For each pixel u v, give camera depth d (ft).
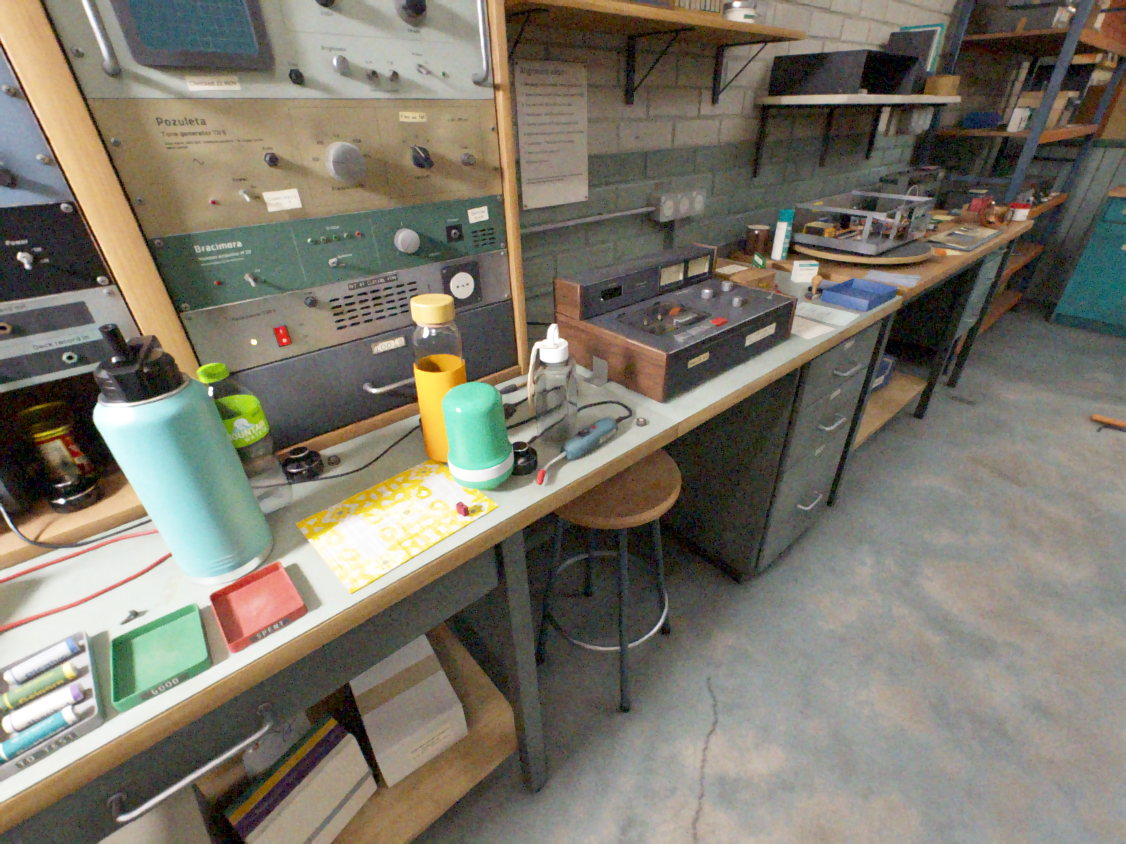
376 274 2.549
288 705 1.912
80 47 1.627
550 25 3.529
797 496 5.002
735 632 4.896
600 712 4.259
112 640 1.649
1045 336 11.041
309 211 2.222
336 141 2.191
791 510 5.044
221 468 1.753
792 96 5.133
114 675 1.557
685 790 3.768
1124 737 4.056
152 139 1.815
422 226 2.578
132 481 1.648
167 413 1.571
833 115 6.513
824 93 5.102
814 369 4.043
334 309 2.445
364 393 2.696
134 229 1.838
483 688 3.838
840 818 3.612
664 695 4.378
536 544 5.835
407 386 2.850
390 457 2.580
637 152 4.648
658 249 5.323
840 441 5.273
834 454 5.306
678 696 4.369
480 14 2.281
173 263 1.982
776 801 3.703
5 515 1.975
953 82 6.389
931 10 7.317
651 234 5.182
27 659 1.608
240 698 1.765
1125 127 19.597
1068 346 10.577
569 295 3.232
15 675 1.545
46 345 1.832
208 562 1.827
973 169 11.284
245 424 1.989
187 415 1.615
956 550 5.770
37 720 1.457
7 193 1.640
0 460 2.078
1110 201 10.358
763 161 5.975
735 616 5.049
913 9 6.947
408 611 2.143
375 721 3.250
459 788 3.274
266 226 2.138
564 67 3.827
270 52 1.916
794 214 5.734
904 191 7.541
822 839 3.509
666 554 5.757
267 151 2.046
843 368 4.489
